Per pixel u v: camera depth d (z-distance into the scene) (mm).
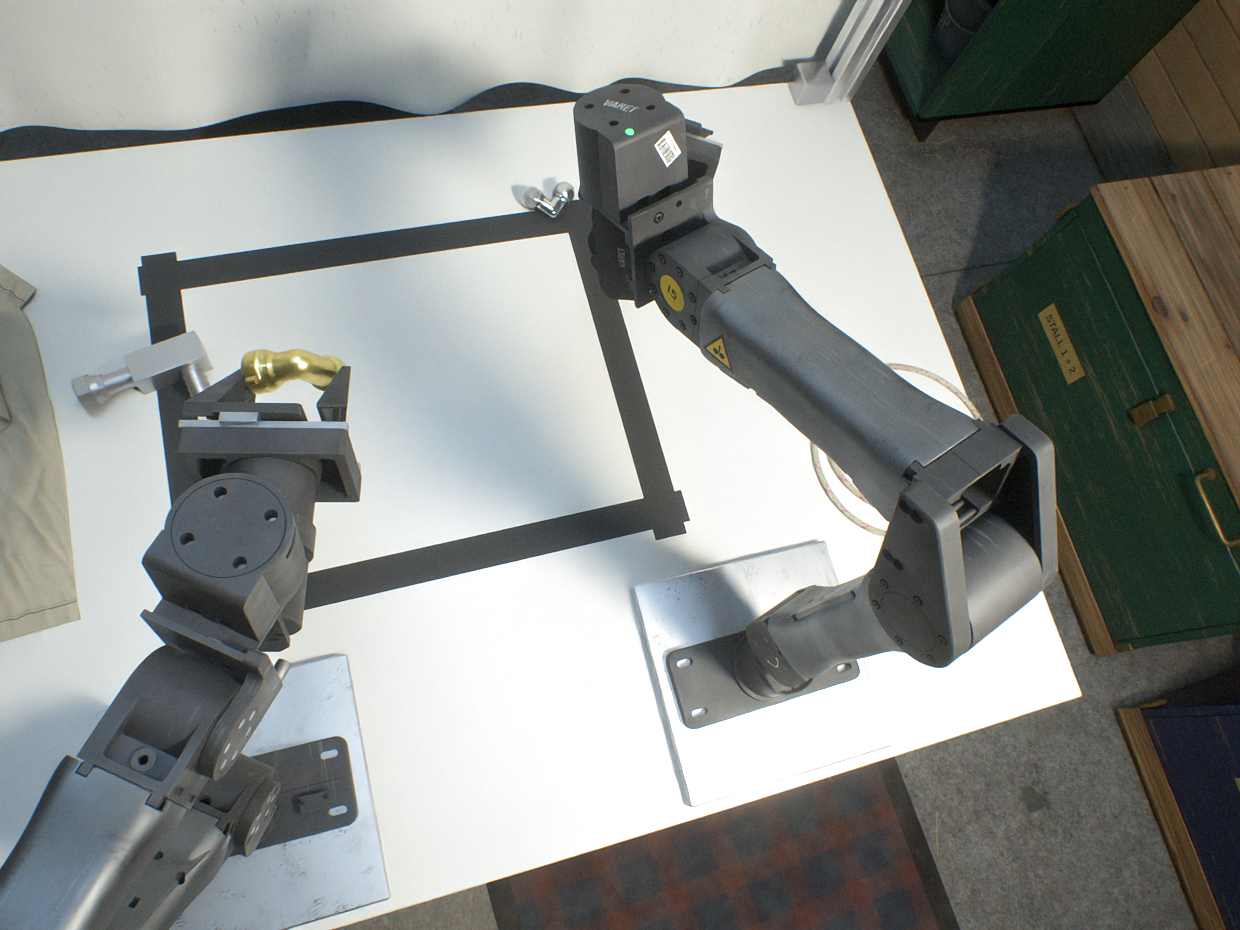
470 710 781
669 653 811
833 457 477
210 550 408
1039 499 434
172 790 413
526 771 773
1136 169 2095
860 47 987
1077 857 1639
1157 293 1459
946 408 445
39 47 781
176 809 428
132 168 887
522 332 906
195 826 557
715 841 1533
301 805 705
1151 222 1508
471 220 937
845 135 1066
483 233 935
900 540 431
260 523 420
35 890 383
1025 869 1615
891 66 2164
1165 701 1631
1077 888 1620
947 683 868
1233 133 1841
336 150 935
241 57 857
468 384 878
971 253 2048
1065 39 1852
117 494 785
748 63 1039
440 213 933
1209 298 1479
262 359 578
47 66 803
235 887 695
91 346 823
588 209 967
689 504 879
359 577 800
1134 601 1625
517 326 907
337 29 859
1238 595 1406
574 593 830
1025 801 1656
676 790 790
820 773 818
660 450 892
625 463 881
